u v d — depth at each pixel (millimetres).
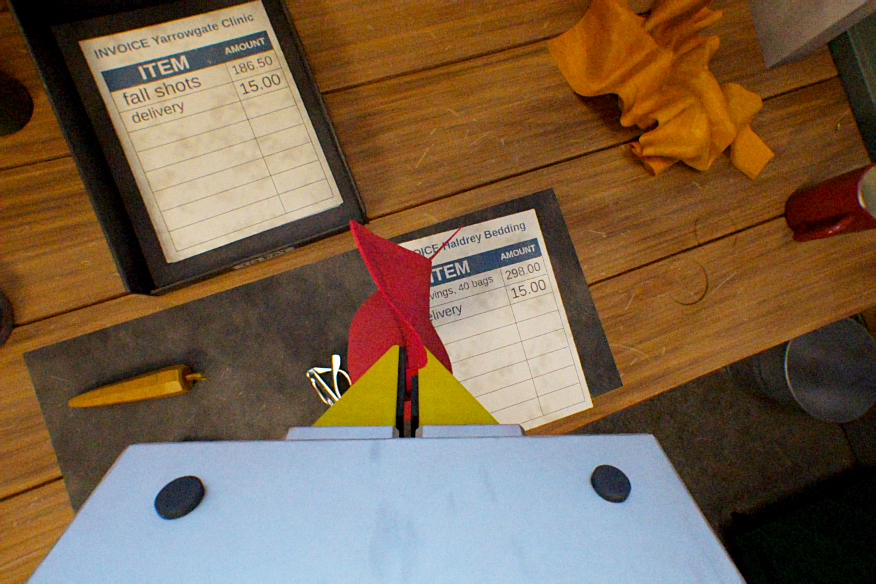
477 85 541
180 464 66
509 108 545
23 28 421
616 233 553
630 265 553
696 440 1356
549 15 563
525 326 525
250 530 58
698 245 585
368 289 501
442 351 343
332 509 61
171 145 475
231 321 477
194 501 60
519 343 523
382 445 71
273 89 496
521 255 531
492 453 71
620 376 539
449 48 539
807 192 564
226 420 469
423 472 67
